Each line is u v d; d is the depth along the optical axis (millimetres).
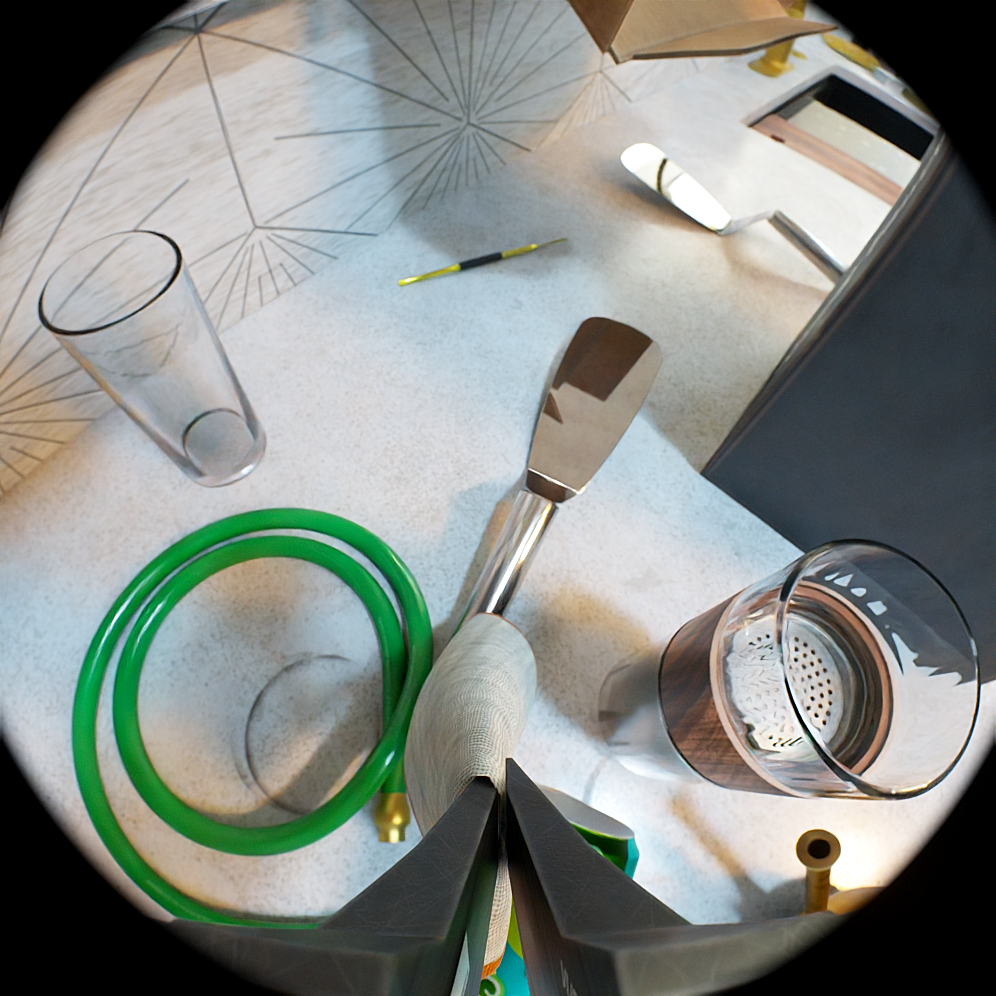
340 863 224
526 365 390
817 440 266
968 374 187
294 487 322
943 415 206
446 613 290
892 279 188
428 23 341
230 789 234
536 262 453
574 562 312
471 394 371
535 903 66
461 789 98
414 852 70
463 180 496
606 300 435
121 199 259
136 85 222
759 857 236
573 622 294
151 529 298
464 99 423
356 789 217
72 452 319
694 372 401
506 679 160
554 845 72
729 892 227
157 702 250
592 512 331
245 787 236
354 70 324
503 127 489
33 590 270
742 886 229
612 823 213
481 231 469
